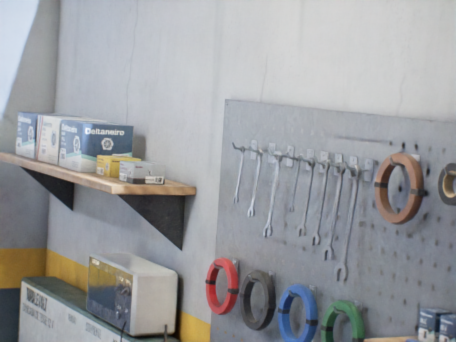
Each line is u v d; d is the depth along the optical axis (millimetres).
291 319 2453
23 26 3673
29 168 3270
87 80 3502
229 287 2603
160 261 3041
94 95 3452
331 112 2340
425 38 2110
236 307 2657
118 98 3299
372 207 2239
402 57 2167
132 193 2791
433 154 2059
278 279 2502
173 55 3000
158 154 3065
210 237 2805
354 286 2258
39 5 3691
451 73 2045
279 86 2544
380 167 2127
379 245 2191
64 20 3678
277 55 2554
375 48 2241
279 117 2513
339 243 2306
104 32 3397
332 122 2336
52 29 3718
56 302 3319
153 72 3102
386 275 2171
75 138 3080
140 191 2800
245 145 2637
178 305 2945
